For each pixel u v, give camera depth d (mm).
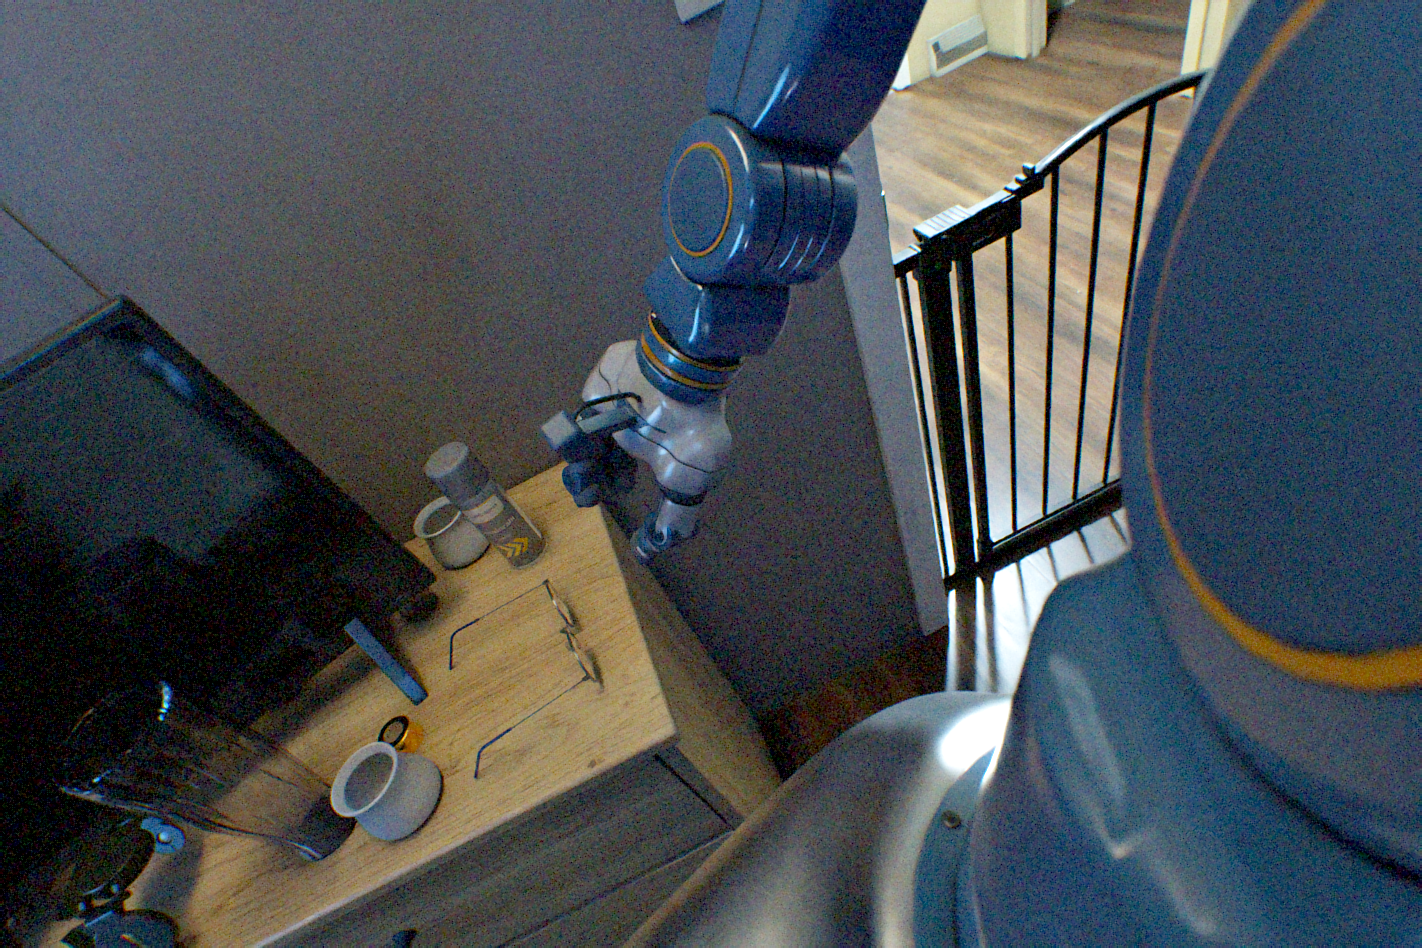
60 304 568
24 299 558
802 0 243
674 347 358
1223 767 96
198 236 570
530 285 686
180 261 577
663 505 422
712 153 285
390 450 751
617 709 575
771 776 1156
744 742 1040
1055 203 925
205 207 559
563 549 724
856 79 269
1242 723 83
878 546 1161
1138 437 112
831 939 193
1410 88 59
